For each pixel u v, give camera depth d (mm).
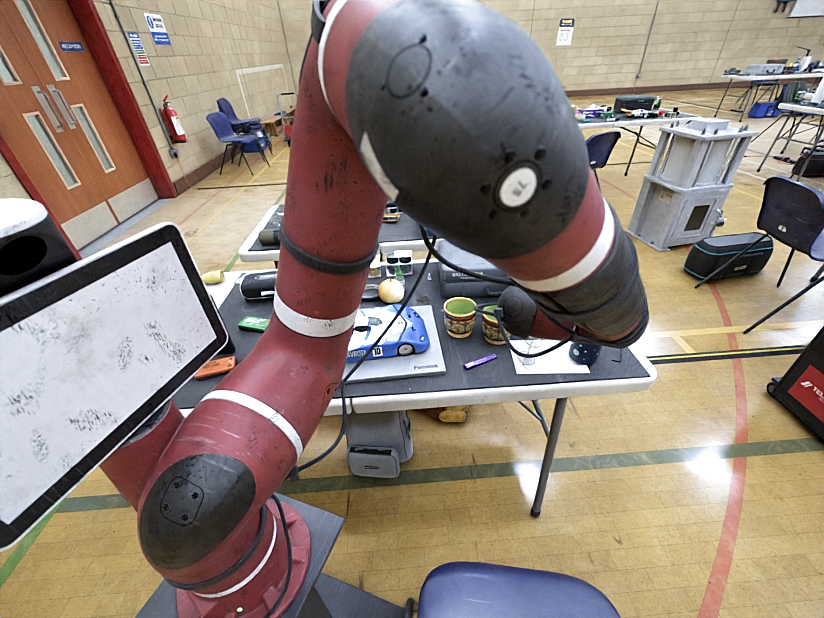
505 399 878
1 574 1250
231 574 485
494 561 1222
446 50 148
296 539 629
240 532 433
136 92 4048
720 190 2702
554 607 752
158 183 4470
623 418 1661
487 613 750
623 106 3878
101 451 328
